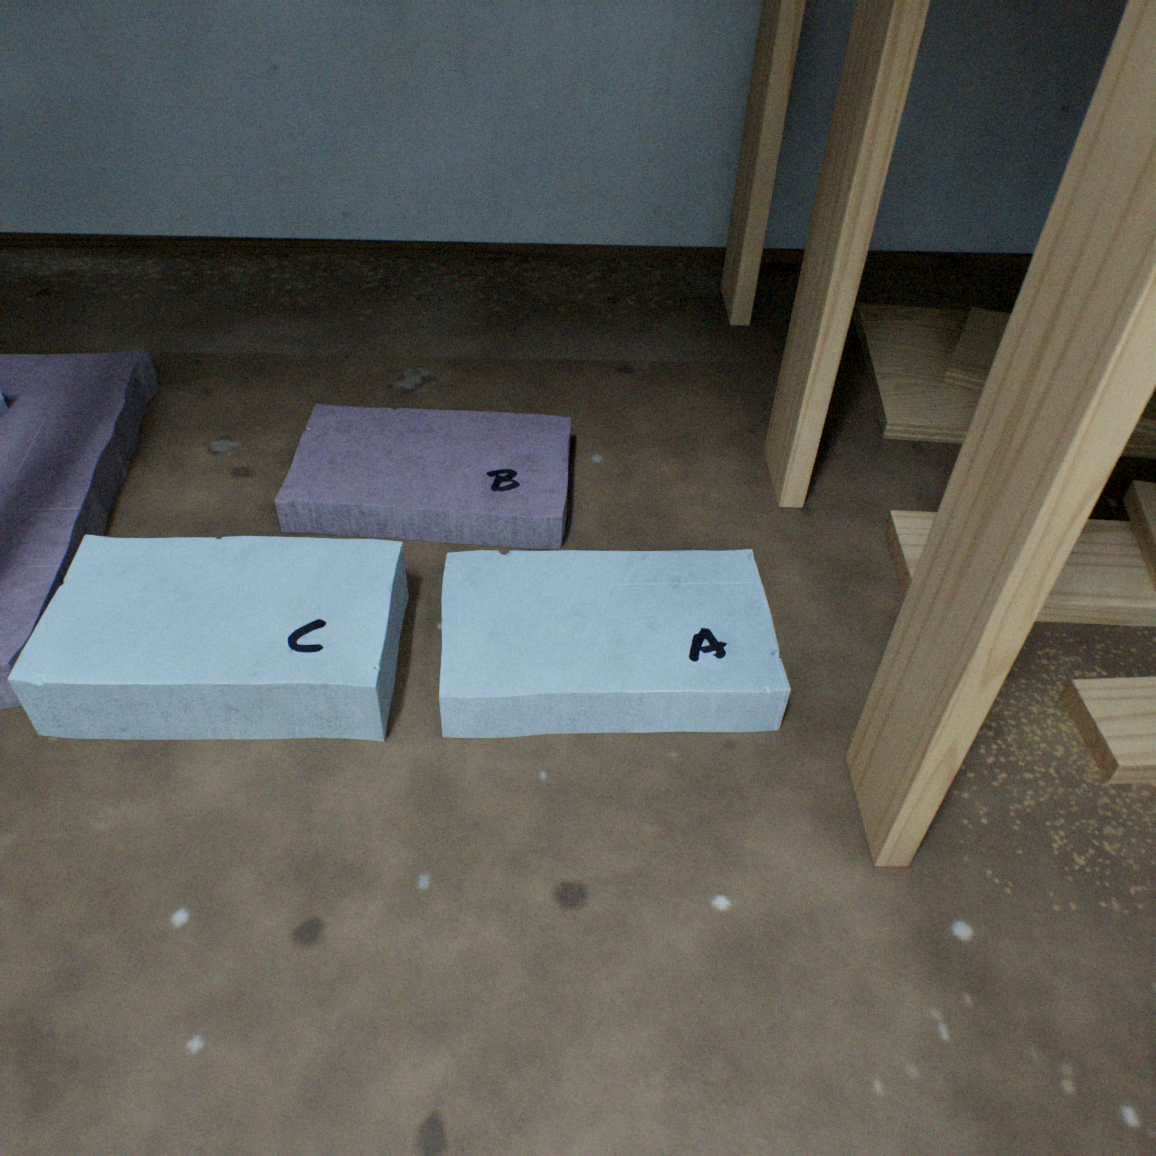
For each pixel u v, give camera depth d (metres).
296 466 0.713
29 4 0.860
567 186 0.976
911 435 0.806
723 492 0.754
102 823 0.532
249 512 0.721
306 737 0.576
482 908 0.503
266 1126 0.427
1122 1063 0.457
